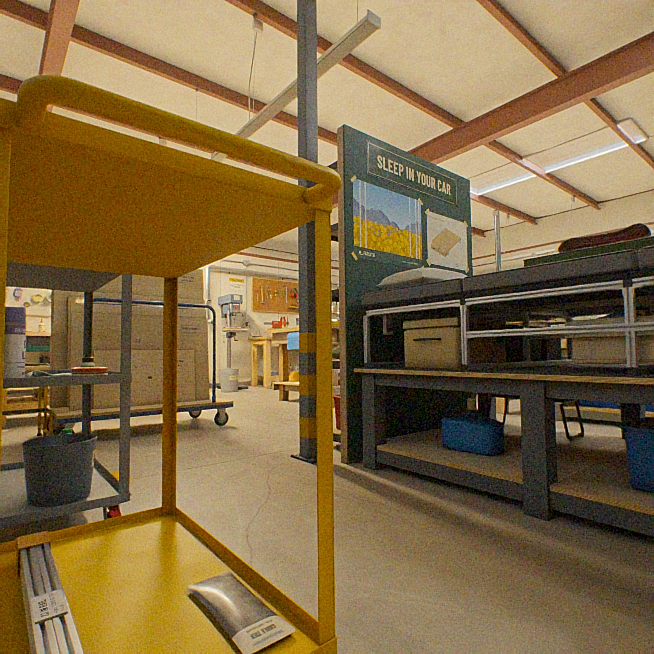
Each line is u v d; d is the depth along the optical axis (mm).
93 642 678
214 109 5719
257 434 3103
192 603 783
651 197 8752
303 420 2363
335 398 2714
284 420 3738
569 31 4388
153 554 977
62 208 653
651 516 1243
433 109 5699
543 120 6070
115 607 772
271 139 6542
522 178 8202
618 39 4500
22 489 1460
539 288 1541
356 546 1293
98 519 1523
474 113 5908
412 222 2667
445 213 2900
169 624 722
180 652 654
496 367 1916
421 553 1243
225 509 1611
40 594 722
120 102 403
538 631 889
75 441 1484
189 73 5013
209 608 750
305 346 2367
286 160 524
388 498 1715
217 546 992
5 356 1211
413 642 861
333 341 4556
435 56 4747
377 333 2419
